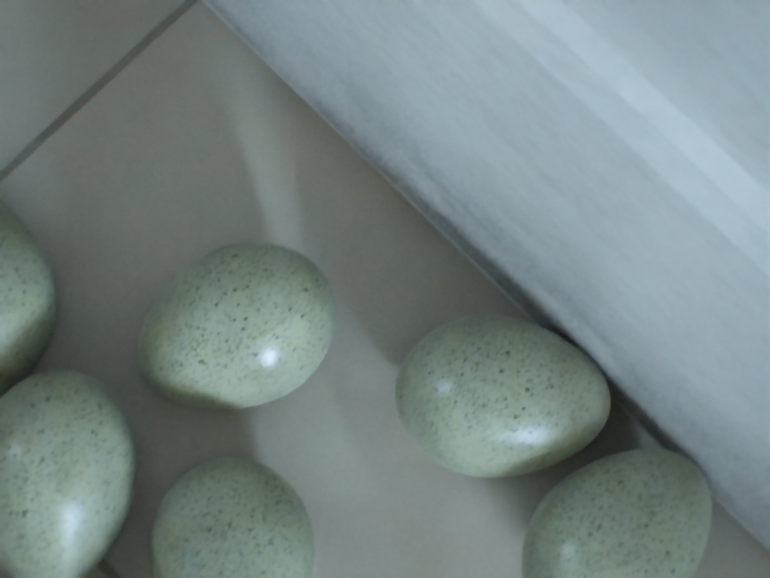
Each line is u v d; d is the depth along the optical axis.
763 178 0.407
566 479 0.603
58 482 0.578
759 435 0.526
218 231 0.661
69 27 0.681
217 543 0.571
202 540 0.572
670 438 0.612
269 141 0.671
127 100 0.674
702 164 0.416
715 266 0.446
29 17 0.682
